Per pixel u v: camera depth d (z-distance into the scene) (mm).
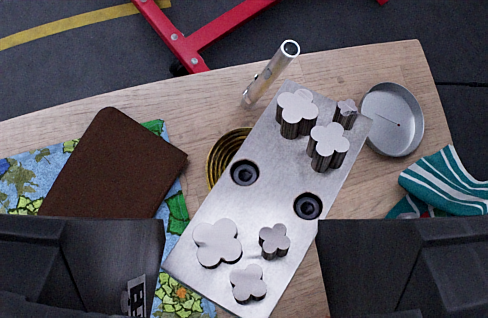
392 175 459
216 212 156
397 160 464
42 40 1260
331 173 163
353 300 99
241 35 1422
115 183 377
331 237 129
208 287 143
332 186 160
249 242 151
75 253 66
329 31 1506
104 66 1297
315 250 424
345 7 1543
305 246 149
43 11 1274
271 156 166
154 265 134
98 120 383
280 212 156
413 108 471
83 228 71
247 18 1297
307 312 412
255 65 442
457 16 1700
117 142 383
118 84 1299
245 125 429
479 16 1750
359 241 97
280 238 139
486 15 1769
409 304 64
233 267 147
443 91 1593
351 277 102
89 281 72
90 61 1289
